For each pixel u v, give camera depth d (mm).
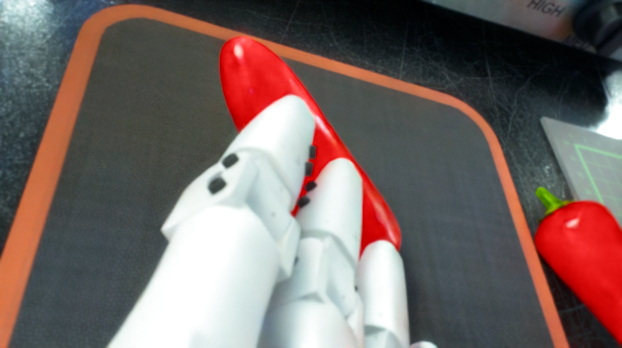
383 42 252
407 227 183
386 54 247
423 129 219
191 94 179
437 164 210
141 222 144
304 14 239
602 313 184
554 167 247
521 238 204
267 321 73
